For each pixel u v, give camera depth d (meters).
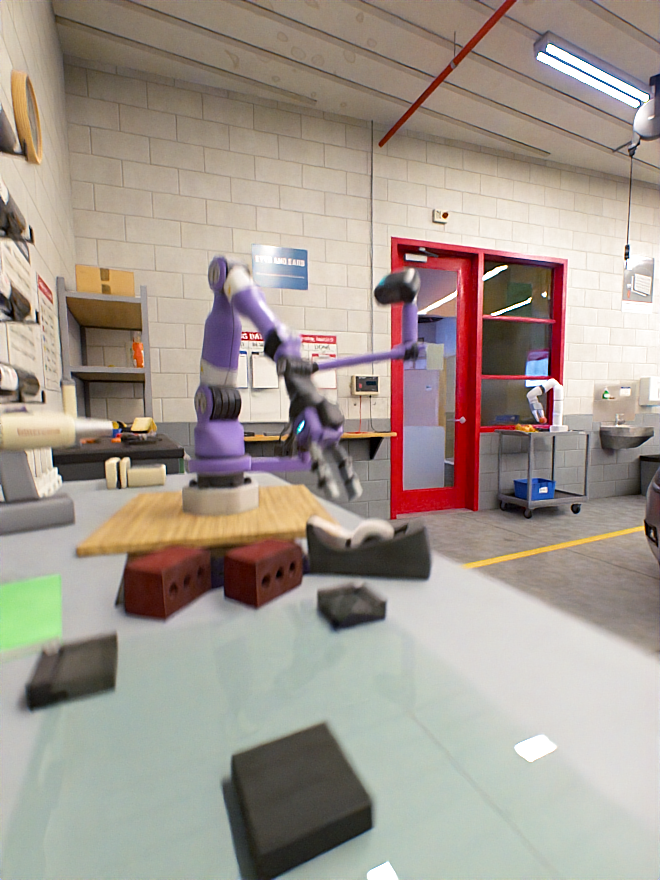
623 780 0.232
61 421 0.758
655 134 3.330
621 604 2.328
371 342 3.953
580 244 4.621
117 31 2.856
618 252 4.799
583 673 0.325
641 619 2.162
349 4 2.671
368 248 3.867
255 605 0.436
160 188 3.296
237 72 3.214
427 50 3.035
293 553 0.479
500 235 4.294
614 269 4.802
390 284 0.808
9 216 1.024
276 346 0.646
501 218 4.281
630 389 5.031
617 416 4.922
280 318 3.670
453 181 4.079
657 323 5.082
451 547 3.312
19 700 0.302
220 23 2.805
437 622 0.405
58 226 2.446
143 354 2.672
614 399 4.807
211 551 0.617
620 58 3.123
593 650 0.356
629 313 4.929
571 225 4.562
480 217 4.204
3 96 1.447
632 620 2.153
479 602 0.446
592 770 0.239
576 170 4.522
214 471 0.763
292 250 3.648
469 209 4.158
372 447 3.988
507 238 4.323
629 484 5.162
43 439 0.740
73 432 0.770
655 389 4.982
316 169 3.660
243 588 0.443
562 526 3.860
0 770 0.243
